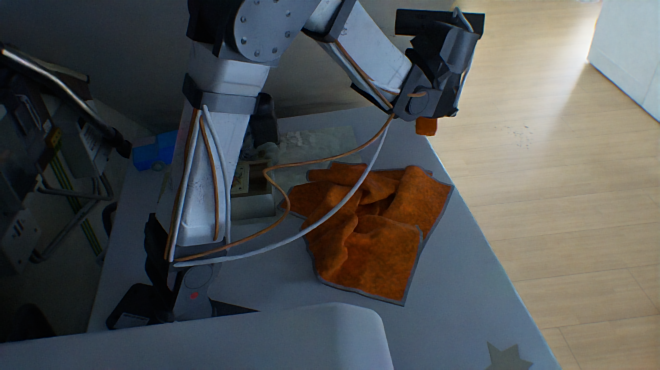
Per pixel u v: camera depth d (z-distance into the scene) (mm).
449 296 613
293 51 1244
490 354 548
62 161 1205
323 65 1381
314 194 767
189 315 549
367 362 248
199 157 464
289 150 878
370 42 525
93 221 1345
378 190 730
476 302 604
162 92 1469
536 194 2001
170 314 539
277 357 247
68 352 256
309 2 428
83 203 1295
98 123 1167
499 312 591
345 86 1623
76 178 1253
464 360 545
